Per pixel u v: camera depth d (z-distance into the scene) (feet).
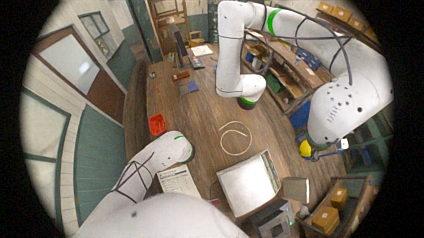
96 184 1.841
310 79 3.061
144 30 2.099
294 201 1.267
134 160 1.020
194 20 7.361
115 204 0.335
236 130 2.155
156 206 0.178
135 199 0.520
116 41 5.014
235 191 1.342
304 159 4.172
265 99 6.152
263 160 1.623
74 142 1.596
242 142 2.054
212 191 1.628
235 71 1.455
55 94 0.998
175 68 3.159
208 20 7.568
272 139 2.037
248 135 2.114
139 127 5.482
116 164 3.521
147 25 1.998
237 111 2.376
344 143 0.357
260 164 1.521
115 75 5.185
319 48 0.367
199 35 8.805
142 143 5.044
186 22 2.865
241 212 1.142
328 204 1.888
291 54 4.074
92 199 1.341
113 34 4.414
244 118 2.293
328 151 4.028
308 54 5.128
